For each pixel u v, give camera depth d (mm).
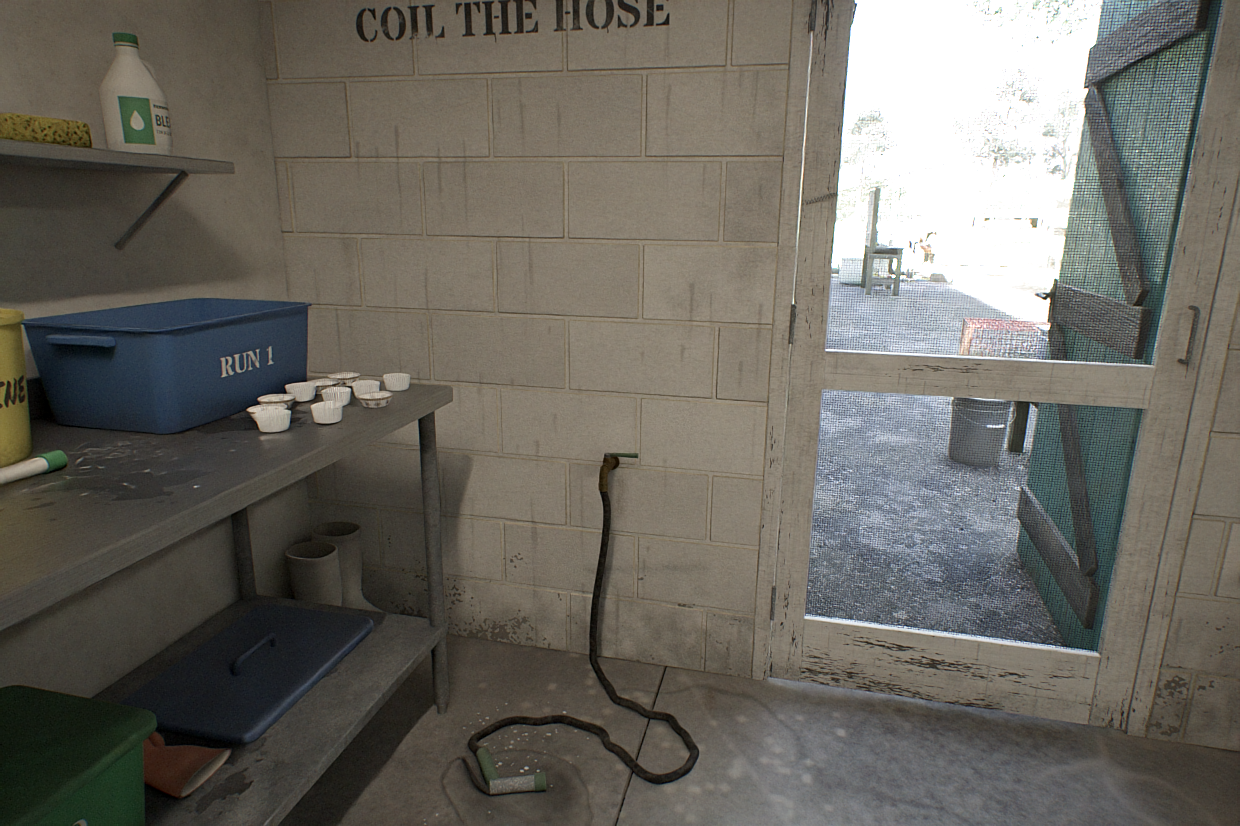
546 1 1850
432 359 2158
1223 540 1794
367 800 1701
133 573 1754
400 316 2144
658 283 1952
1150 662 1897
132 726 1234
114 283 1653
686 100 1829
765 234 1863
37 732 1218
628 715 2000
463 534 2269
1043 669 1965
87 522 1000
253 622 1895
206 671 1692
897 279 13104
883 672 2068
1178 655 1877
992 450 4039
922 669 2040
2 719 1248
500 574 2273
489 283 2059
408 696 2067
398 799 1704
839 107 1758
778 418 1965
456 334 2118
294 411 1569
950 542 3103
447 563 2307
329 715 1583
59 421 1435
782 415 1961
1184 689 1892
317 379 1756
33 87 1457
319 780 1759
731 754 1860
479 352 2115
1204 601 1833
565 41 1866
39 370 1409
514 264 2029
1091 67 2481
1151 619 1871
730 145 1831
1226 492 1763
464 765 1811
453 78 1951
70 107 1530
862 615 2521
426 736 1910
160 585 1831
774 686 2132
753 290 1901
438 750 1861
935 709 2043
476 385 2146
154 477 1171
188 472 1195
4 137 1269
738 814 1674
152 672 1723
